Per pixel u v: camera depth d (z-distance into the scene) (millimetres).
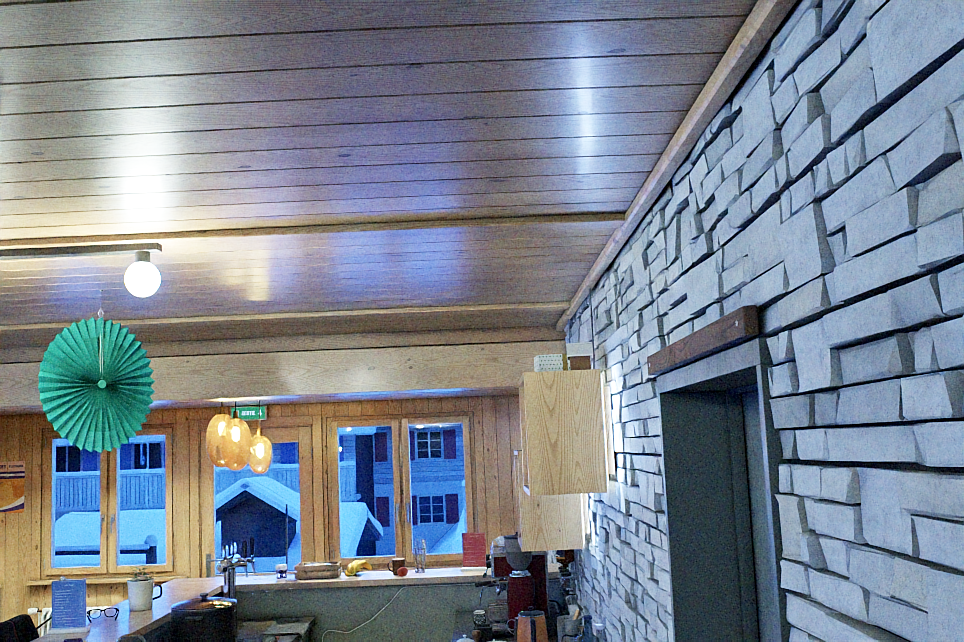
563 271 3437
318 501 7604
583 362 3275
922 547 991
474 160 2056
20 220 2370
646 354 2583
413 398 7673
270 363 4969
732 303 1729
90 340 3344
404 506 7612
